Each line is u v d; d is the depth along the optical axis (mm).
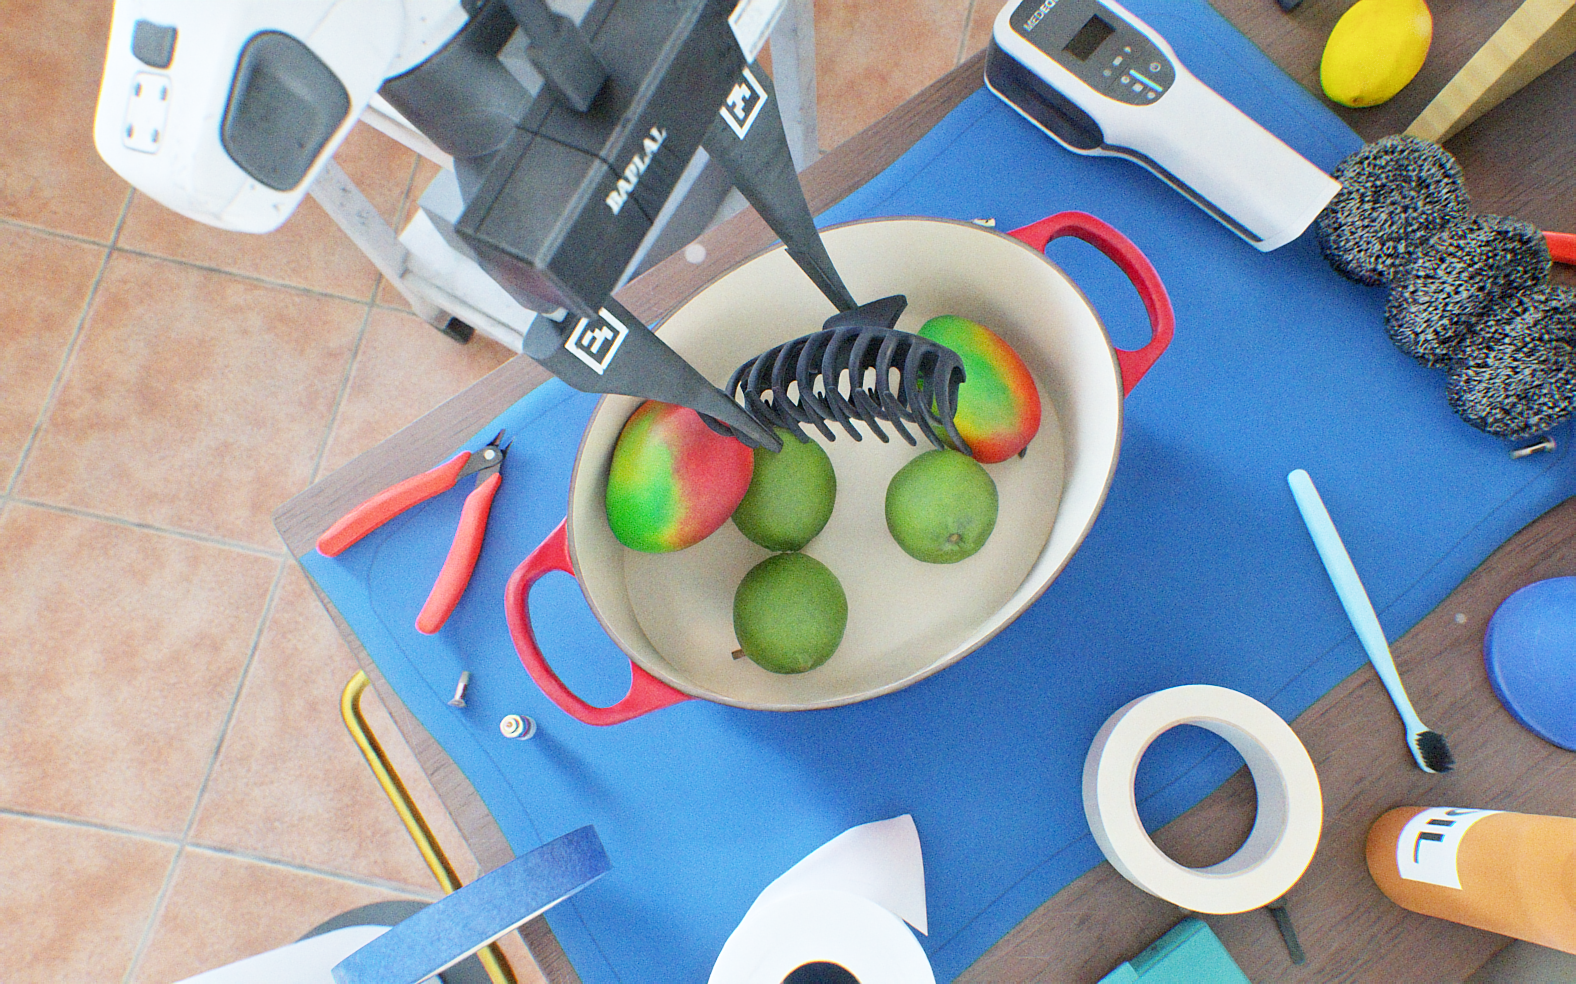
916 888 526
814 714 613
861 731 612
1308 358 655
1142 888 580
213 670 1394
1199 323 662
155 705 1386
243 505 1441
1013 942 586
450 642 628
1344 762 604
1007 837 596
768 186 396
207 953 1320
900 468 639
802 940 487
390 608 632
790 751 610
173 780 1365
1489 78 613
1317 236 644
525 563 525
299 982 1024
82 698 1390
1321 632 618
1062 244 675
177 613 1411
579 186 245
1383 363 653
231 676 1392
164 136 254
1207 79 697
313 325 1496
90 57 1589
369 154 1552
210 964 1317
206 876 1339
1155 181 683
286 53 248
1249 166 619
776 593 561
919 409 400
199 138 245
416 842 682
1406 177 657
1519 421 615
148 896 1336
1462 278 638
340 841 1344
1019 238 560
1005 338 635
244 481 1449
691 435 536
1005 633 622
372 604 632
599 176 246
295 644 1399
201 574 1422
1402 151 633
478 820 606
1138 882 565
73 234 1531
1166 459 643
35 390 1482
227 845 1346
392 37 259
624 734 613
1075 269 672
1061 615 624
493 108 296
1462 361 606
